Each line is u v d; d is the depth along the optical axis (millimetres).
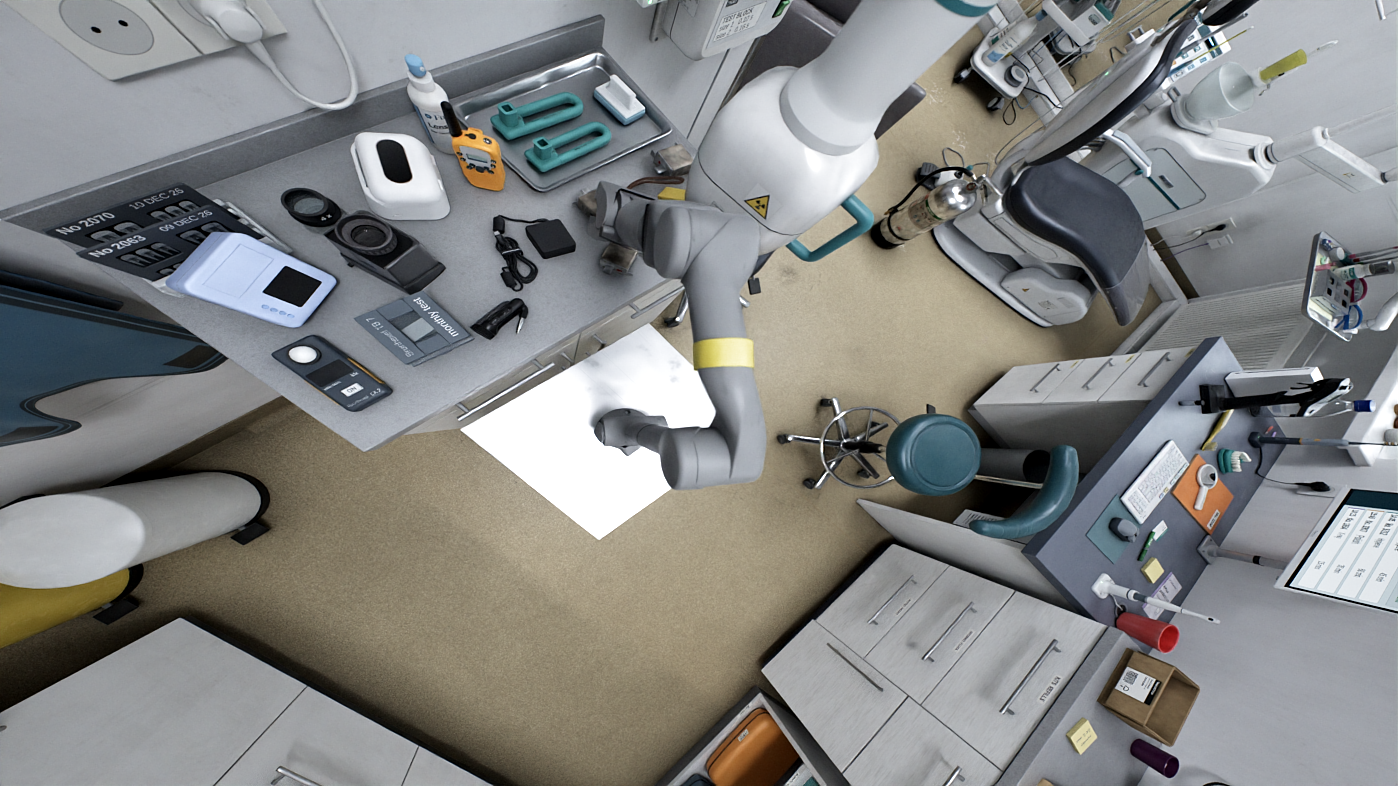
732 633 1625
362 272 517
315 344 480
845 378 1836
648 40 684
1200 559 1353
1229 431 1435
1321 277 1406
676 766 1525
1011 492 2104
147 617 1096
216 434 1093
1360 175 1635
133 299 566
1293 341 1787
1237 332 2022
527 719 1381
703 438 300
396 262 459
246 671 1040
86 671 829
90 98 356
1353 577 966
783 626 1698
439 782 1143
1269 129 1905
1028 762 926
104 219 377
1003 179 1744
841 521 1805
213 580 1140
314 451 1221
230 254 405
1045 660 1084
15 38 303
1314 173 1915
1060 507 1093
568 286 596
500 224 556
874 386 1886
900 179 1975
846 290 1853
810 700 1349
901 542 1871
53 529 770
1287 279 2260
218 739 883
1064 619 1144
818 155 327
